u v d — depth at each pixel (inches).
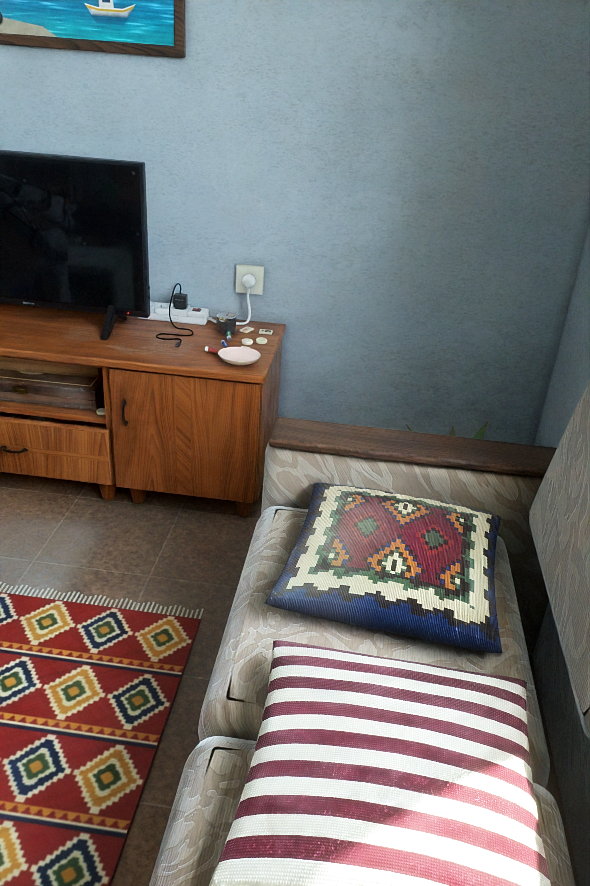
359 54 78.22
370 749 37.57
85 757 60.52
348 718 39.23
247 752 42.09
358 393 96.80
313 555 52.24
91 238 82.48
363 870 33.13
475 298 89.00
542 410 94.69
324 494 59.89
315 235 87.77
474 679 43.27
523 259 86.14
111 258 83.30
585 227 83.64
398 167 83.05
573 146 79.88
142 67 81.40
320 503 58.47
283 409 99.26
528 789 37.43
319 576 50.59
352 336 93.18
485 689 42.48
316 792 35.70
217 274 91.51
